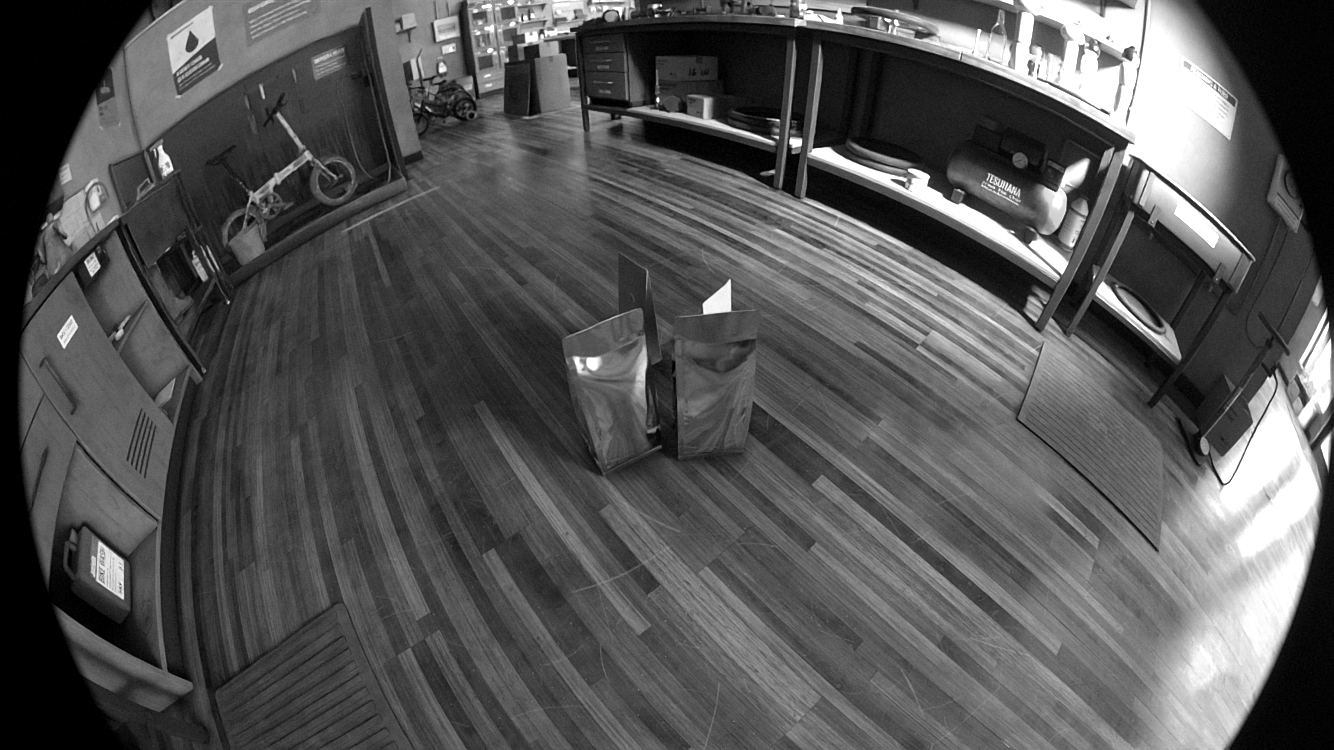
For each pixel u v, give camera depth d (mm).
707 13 1513
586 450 890
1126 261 1069
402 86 2256
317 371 1073
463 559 715
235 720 355
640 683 581
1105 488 744
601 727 527
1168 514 645
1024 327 1207
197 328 1378
